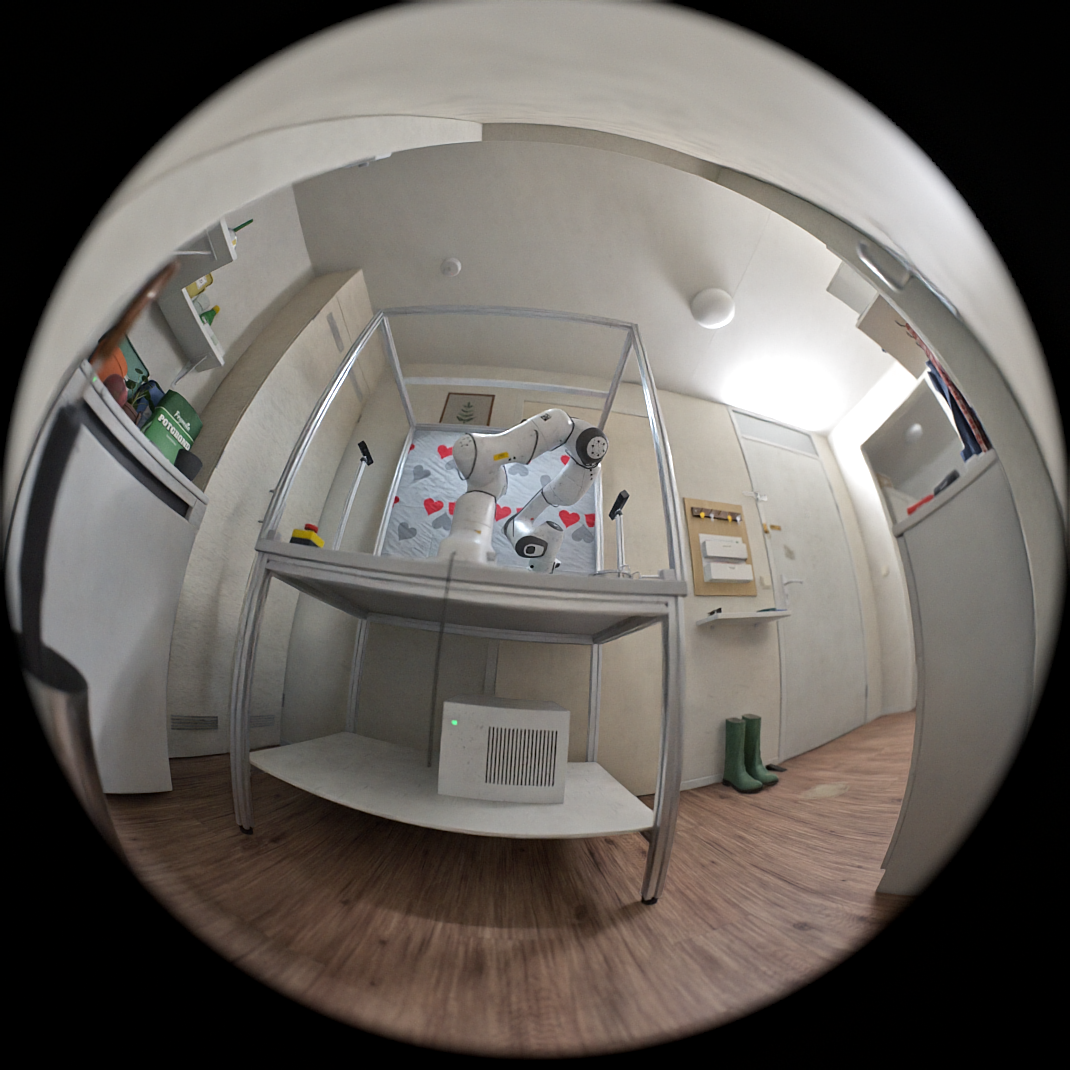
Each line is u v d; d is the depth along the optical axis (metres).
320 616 1.353
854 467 1.929
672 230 1.153
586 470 1.046
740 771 1.029
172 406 0.502
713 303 1.429
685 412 2.112
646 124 0.270
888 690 1.234
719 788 1.051
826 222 0.318
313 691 1.196
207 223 0.091
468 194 1.061
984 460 0.153
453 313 1.107
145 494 0.360
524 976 0.153
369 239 1.226
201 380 0.824
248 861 0.230
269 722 0.997
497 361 2.091
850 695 1.304
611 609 0.667
